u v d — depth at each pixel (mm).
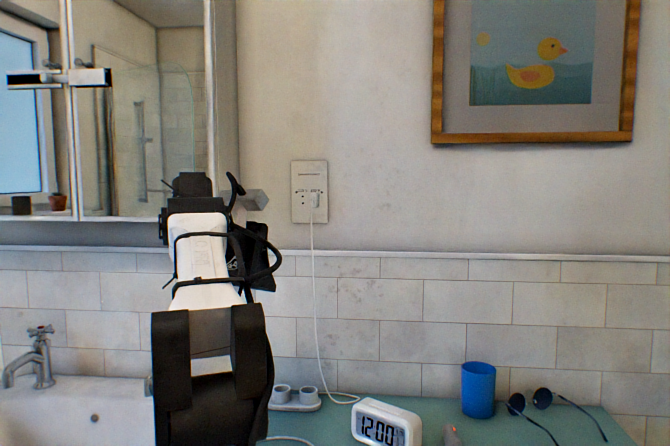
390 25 1042
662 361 1028
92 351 1189
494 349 1069
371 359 1105
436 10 1006
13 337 1211
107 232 1174
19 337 1209
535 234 1053
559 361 1054
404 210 1082
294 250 1097
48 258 1176
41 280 1185
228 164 1039
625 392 1045
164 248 1134
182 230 507
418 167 1068
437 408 1040
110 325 1175
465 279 1060
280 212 1116
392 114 1062
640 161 1011
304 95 1081
